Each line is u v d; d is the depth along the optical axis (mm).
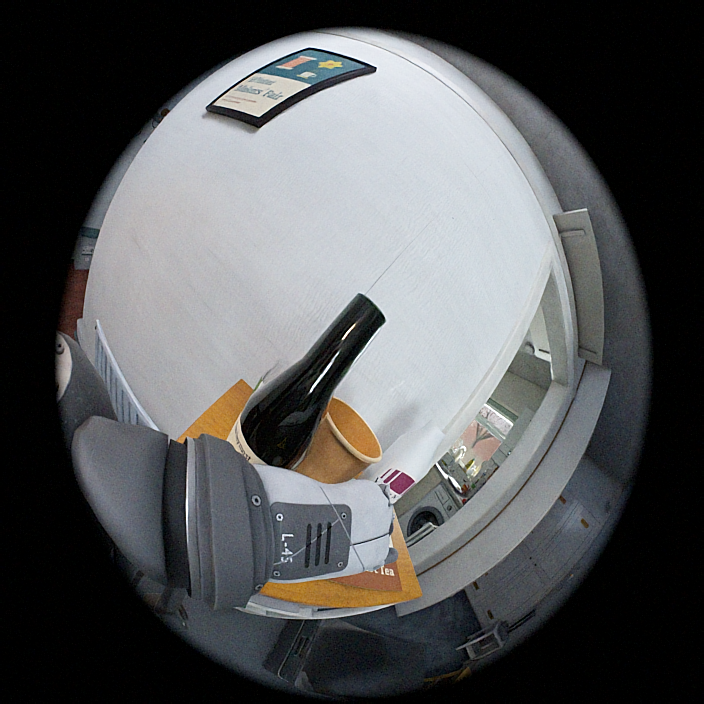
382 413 385
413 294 330
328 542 57
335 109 184
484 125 190
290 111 169
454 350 373
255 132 176
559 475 520
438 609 753
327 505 66
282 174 231
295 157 222
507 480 676
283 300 302
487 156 239
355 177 254
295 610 130
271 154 209
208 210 220
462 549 794
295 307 308
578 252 265
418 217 290
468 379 400
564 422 663
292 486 65
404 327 344
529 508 596
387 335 344
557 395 622
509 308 370
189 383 306
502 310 368
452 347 370
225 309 286
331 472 161
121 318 209
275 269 285
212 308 280
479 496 767
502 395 2015
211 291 271
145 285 218
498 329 379
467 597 966
